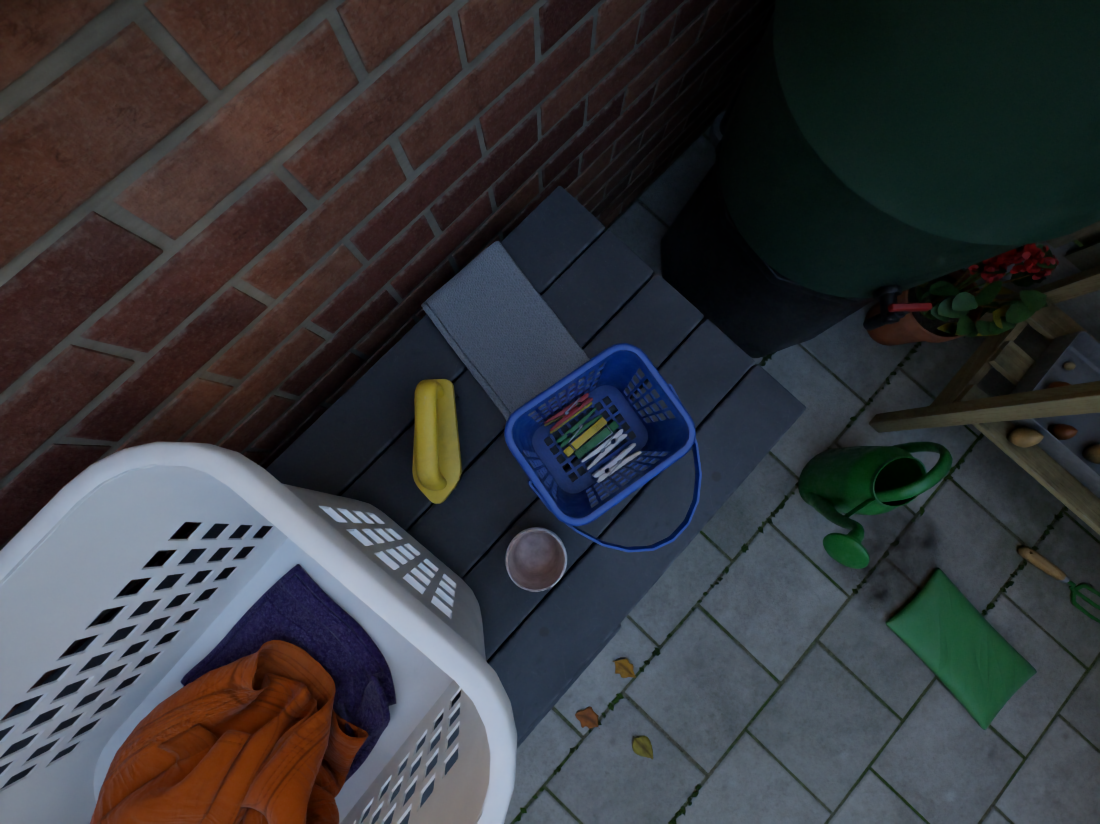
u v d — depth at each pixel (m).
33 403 0.352
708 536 1.148
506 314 0.592
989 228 0.526
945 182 0.487
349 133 0.393
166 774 0.440
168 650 0.495
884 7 0.423
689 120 1.112
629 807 1.065
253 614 0.530
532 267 0.605
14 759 0.406
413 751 0.476
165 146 0.299
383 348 0.735
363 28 0.339
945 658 1.096
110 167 0.281
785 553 1.149
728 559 1.143
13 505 0.408
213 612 0.520
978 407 0.897
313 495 0.412
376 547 0.408
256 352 0.507
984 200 0.488
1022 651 1.143
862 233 0.608
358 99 0.379
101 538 0.327
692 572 1.134
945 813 1.091
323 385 0.672
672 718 1.092
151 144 0.289
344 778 0.505
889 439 1.195
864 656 1.127
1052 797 1.105
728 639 1.118
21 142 0.244
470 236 0.696
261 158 0.350
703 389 0.594
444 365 0.584
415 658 0.537
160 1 0.246
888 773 1.097
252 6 0.278
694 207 0.992
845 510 1.018
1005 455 1.202
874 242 0.613
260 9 0.282
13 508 0.410
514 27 0.458
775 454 1.178
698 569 1.135
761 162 0.664
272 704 0.498
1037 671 1.139
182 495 0.360
